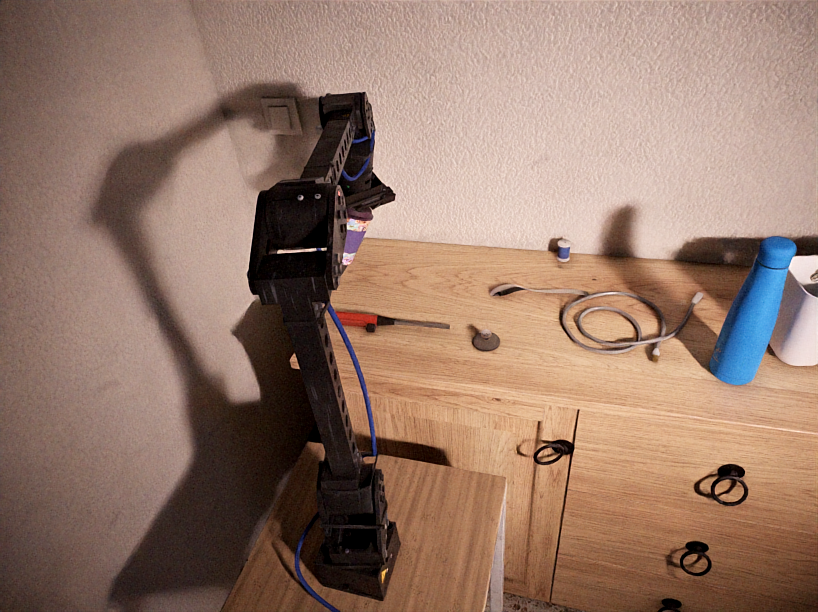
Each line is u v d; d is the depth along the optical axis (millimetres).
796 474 941
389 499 948
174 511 1283
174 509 1282
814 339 913
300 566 872
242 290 1454
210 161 1274
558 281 1206
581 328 1077
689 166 1098
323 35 1125
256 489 1634
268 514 1721
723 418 898
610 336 1063
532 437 1072
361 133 959
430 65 1107
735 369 925
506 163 1194
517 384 992
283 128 1261
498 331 1101
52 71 878
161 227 1145
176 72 1140
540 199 1225
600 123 1091
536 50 1039
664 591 1277
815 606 1164
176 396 1247
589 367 1008
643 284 1173
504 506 985
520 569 1400
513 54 1054
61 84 895
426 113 1171
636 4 953
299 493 973
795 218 1107
